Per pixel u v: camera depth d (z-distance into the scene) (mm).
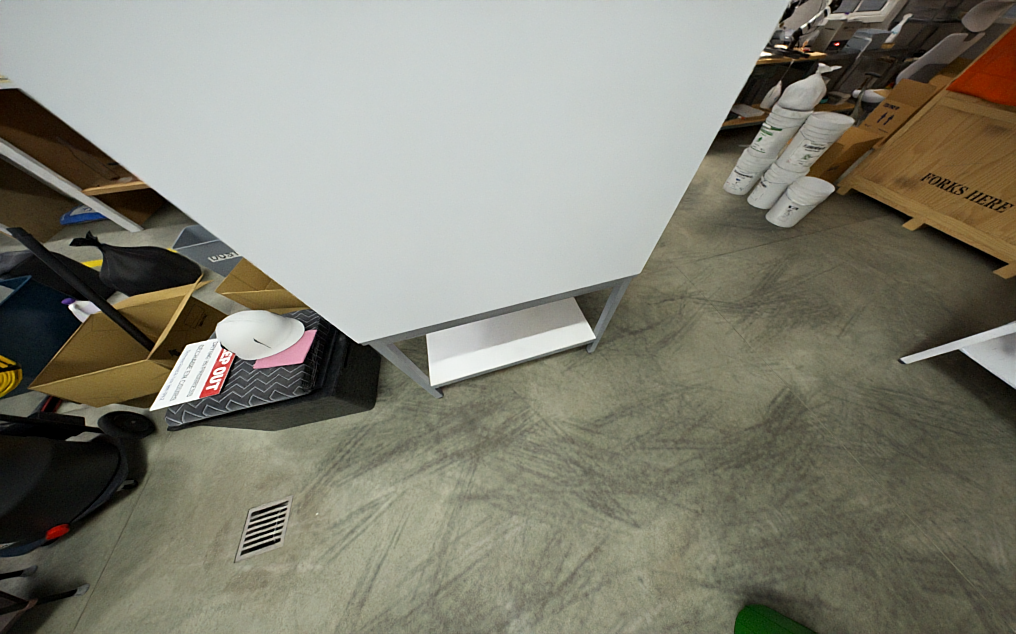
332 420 1377
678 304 1832
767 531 1095
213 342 1066
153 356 1188
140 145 321
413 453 1280
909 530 1094
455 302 764
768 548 1063
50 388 1117
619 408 1404
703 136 557
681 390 1461
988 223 1973
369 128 375
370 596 989
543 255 713
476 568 1034
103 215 2428
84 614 967
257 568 1038
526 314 1505
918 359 1479
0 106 1832
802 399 1426
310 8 278
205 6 258
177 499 1176
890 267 2040
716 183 2845
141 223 2459
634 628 937
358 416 1388
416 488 1194
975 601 971
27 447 976
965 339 1315
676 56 419
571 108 434
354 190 436
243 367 1007
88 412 1411
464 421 1369
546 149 478
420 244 563
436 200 493
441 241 573
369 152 399
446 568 1034
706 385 1477
